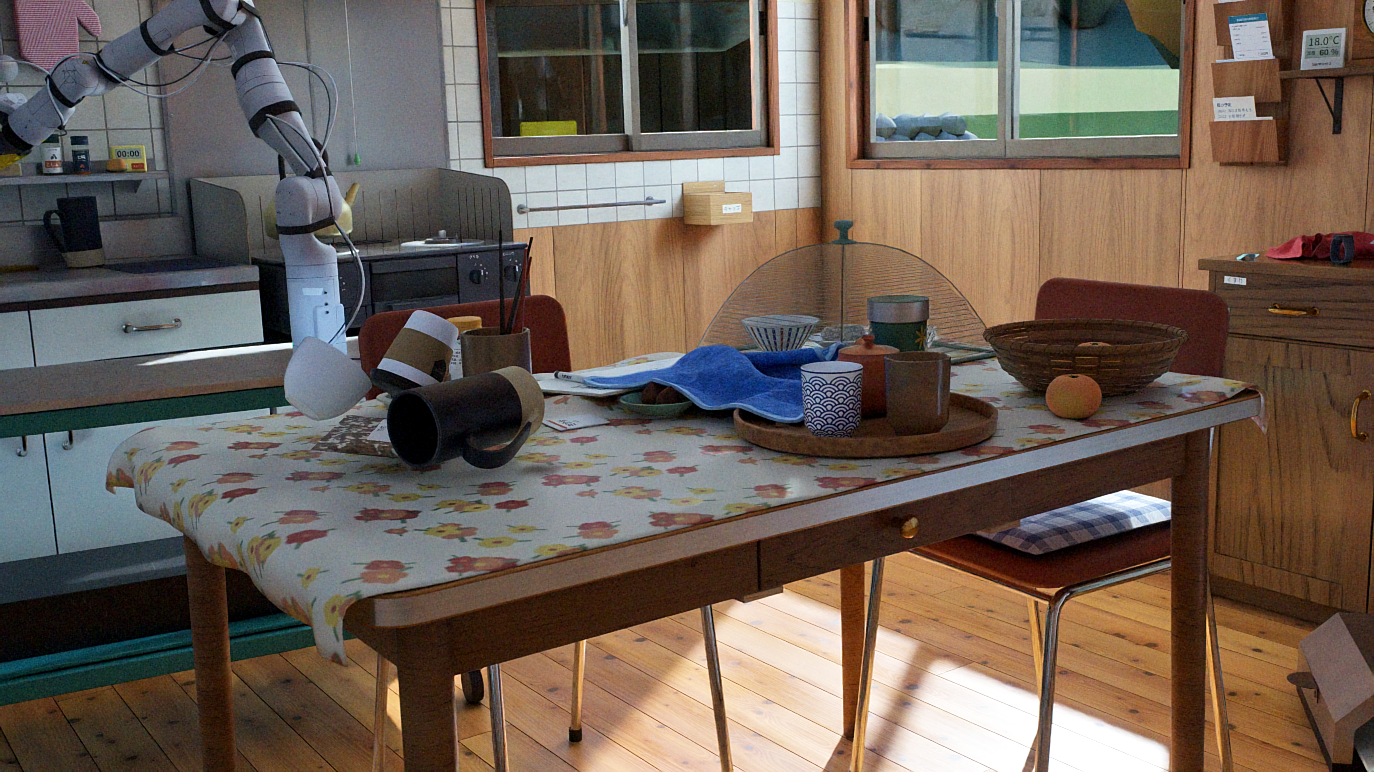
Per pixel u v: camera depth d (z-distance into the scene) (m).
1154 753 2.261
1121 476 1.641
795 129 4.350
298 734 2.445
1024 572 1.822
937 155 4.078
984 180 3.871
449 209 3.601
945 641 2.786
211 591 1.646
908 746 2.316
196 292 2.783
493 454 1.332
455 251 3.108
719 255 4.237
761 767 2.257
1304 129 3.077
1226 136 3.184
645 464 1.420
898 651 2.741
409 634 1.103
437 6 3.585
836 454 1.413
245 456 1.510
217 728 1.678
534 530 1.191
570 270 3.930
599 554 1.134
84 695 2.650
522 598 1.097
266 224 3.041
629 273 4.050
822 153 4.418
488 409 1.375
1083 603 2.982
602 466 1.417
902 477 1.337
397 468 1.438
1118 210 3.514
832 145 4.374
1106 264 3.566
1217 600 2.973
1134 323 1.816
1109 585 1.863
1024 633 2.816
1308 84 3.056
